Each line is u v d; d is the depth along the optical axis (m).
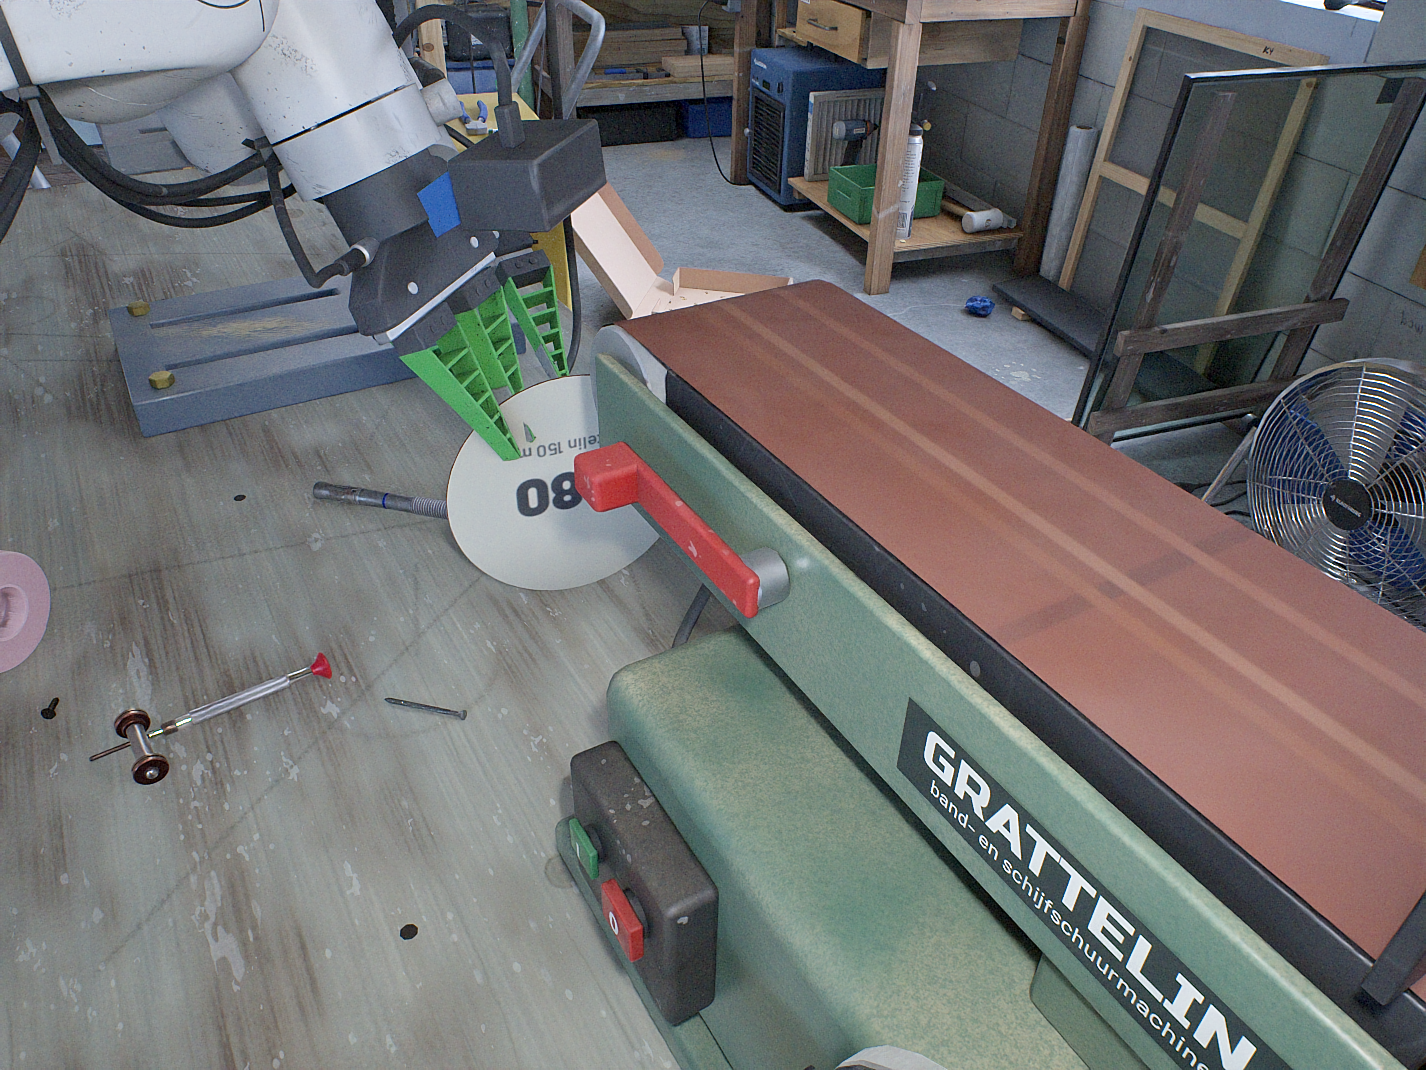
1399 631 0.266
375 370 0.874
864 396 0.364
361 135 0.472
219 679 0.593
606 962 0.455
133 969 0.447
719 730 0.365
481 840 0.507
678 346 0.394
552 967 0.453
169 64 0.369
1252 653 0.258
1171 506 0.312
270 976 0.446
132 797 0.523
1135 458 2.462
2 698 0.577
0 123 0.618
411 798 0.527
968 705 0.260
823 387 0.369
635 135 4.516
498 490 0.605
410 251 0.511
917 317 3.099
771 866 0.321
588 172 0.491
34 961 0.449
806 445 0.336
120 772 0.536
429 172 0.506
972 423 0.350
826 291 0.440
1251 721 0.239
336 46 0.457
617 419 0.408
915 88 3.886
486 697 0.586
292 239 0.477
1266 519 2.031
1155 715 0.240
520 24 3.842
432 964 0.453
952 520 0.303
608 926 0.452
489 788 0.533
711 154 4.440
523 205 0.459
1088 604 0.273
